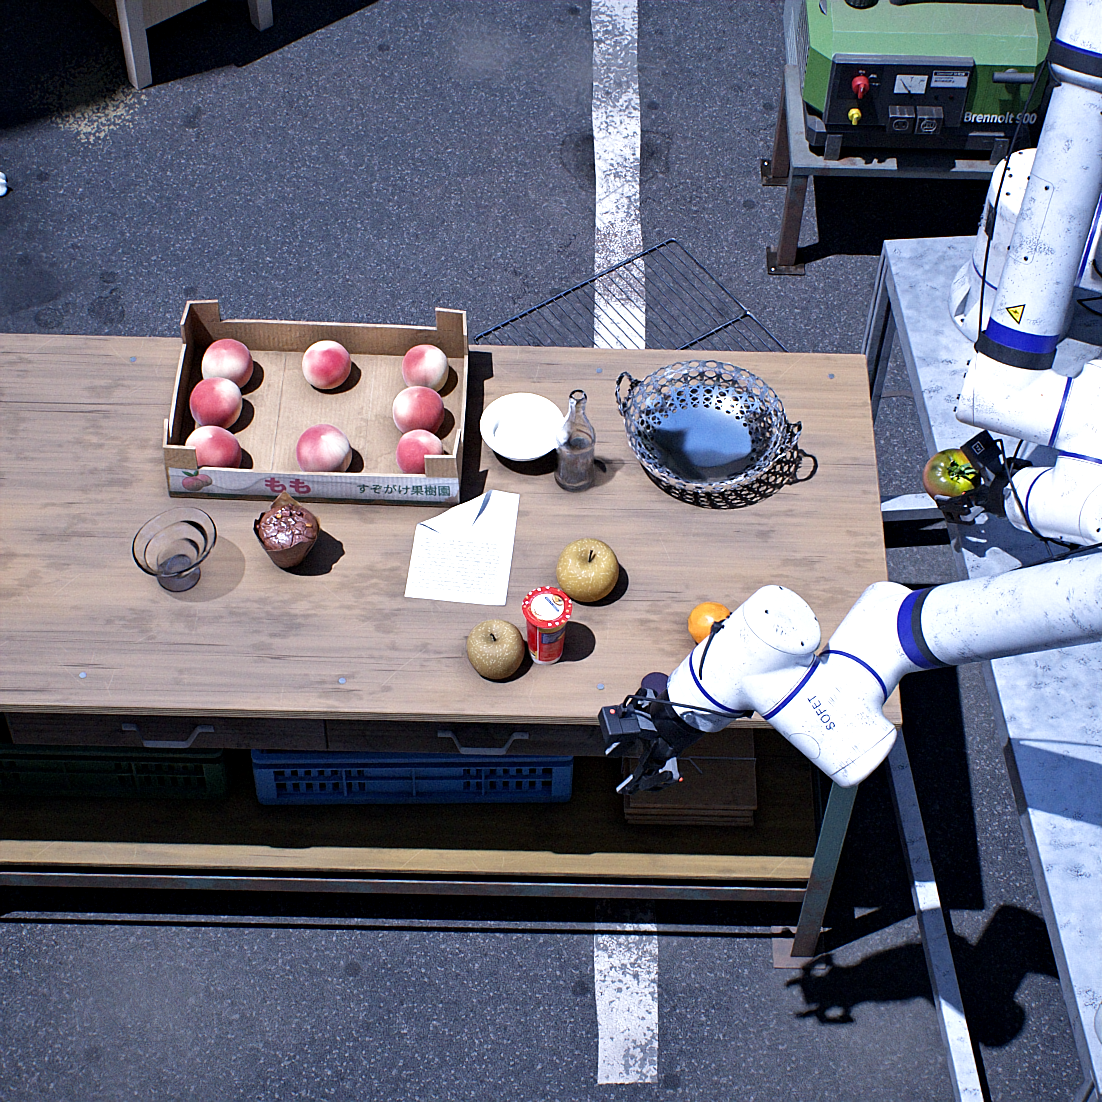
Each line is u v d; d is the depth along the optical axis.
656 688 3.209
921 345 3.583
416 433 3.398
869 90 4.437
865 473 3.465
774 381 3.572
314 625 3.269
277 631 3.262
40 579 3.306
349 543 3.360
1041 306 3.025
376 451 3.454
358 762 3.610
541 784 3.699
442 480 3.352
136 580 3.309
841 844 3.537
